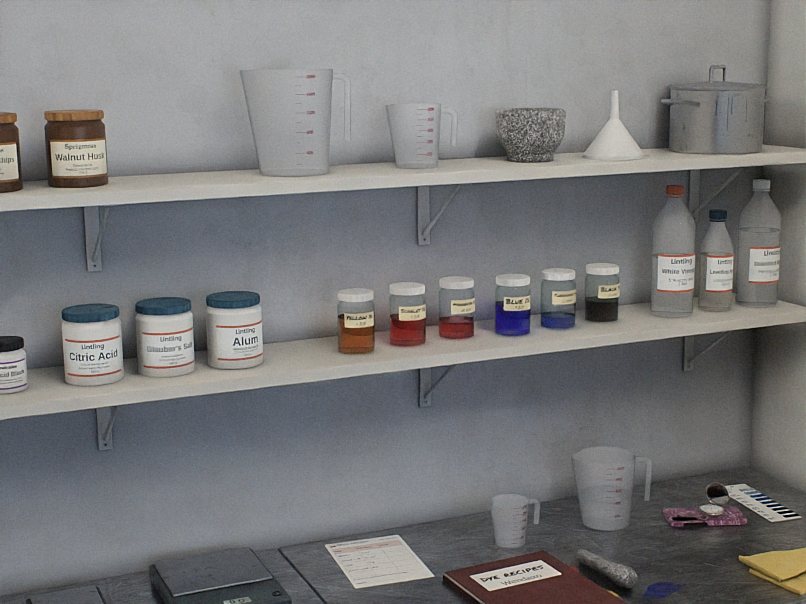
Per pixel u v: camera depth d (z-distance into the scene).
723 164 2.405
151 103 2.173
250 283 2.301
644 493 2.679
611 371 2.654
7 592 2.223
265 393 2.351
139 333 2.100
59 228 2.148
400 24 2.329
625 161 2.325
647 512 2.571
